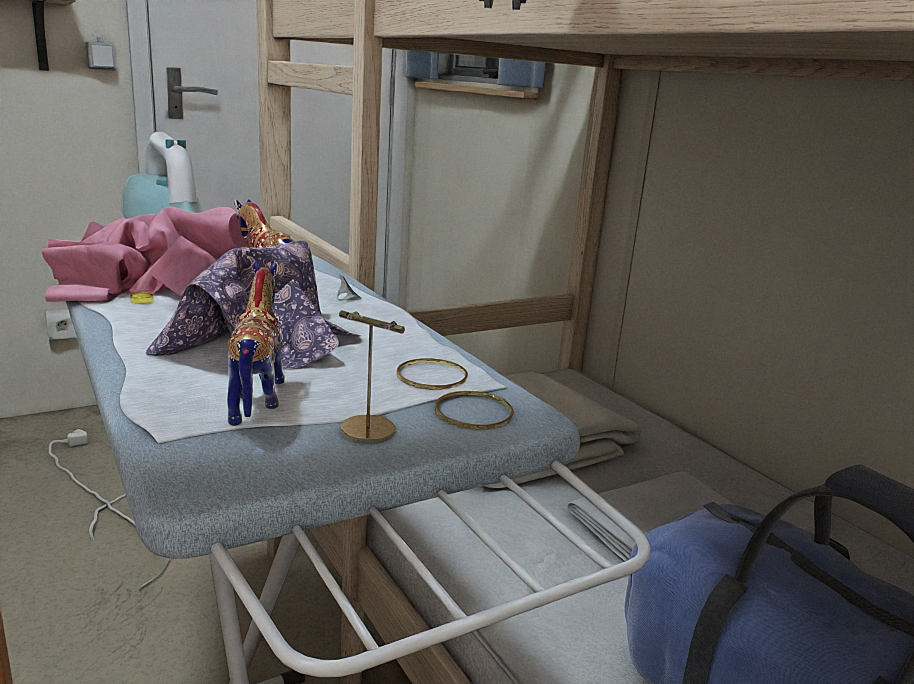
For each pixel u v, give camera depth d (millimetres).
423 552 1195
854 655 697
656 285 1801
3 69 2070
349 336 763
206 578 1705
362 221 1102
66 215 2266
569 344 2031
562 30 686
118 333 721
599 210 1916
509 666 982
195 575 1712
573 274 1982
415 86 2597
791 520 1345
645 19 599
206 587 1676
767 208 1514
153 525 445
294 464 513
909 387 1310
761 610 767
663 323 1796
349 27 1084
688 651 816
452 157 2544
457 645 1069
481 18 795
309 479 496
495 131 2307
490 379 677
